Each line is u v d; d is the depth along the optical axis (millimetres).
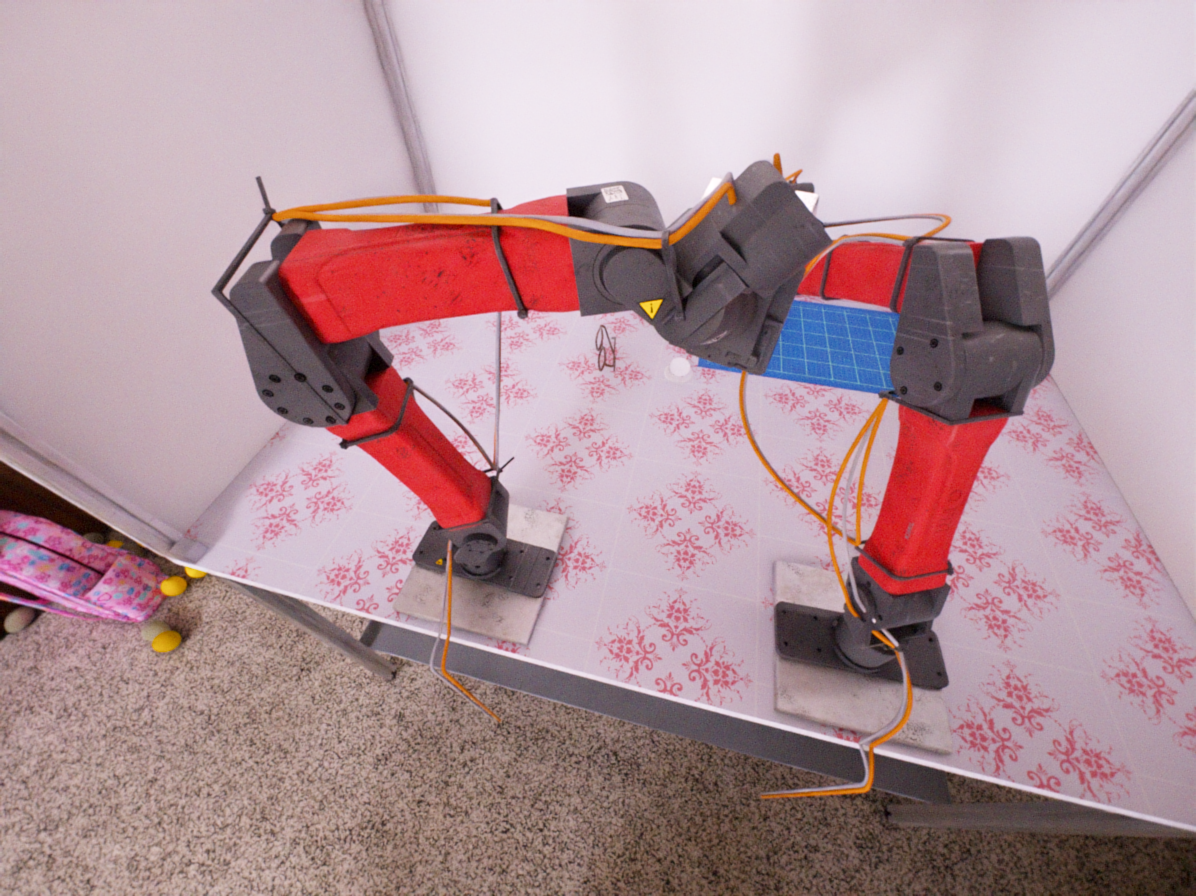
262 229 295
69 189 487
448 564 568
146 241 568
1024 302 330
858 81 769
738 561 647
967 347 326
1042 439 788
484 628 575
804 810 1102
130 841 1069
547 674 1104
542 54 848
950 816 892
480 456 776
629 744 1197
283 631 1394
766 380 893
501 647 575
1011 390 347
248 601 1456
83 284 515
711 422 822
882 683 528
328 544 671
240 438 748
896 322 1010
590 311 295
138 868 1037
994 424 357
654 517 695
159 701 1268
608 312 297
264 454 784
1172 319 678
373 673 1315
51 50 452
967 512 694
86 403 538
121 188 532
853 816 1092
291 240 293
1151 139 728
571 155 973
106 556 1310
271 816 1102
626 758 1177
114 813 1103
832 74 770
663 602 610
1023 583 620
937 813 929
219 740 1207
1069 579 622
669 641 577
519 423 825
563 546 665
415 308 295
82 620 1417
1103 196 801
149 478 622
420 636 1165
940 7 679
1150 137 726
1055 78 705
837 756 988
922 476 391
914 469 399
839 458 765
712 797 1122
